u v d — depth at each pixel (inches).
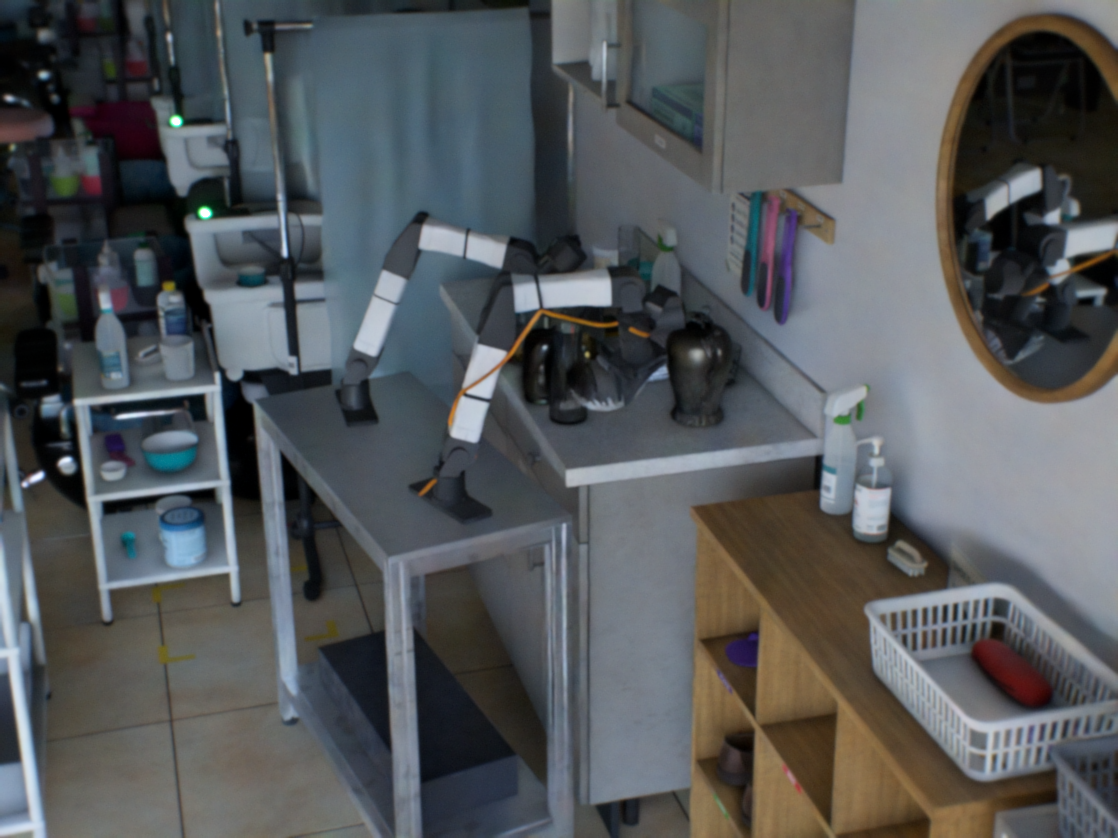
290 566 187.08
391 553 118.77
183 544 175.48
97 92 369.46
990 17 101.39
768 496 122.67
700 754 129.19
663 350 123.99
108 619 175.46
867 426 124.24
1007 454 105.07
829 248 127.12
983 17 102.16
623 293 118.98
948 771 91.41
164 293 176.59
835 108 121.00
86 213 281.60
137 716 160.06
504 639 162.54
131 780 150.72
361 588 182.22
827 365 129.96
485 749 137.10
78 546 192.31
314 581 179.20
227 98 216.34
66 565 188.14
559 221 202.85
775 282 138.25
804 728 114.08
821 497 120.30
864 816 103.72
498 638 172.16
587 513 128.85
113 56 340.32
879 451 122.76
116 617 177.28
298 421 140.93
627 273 119.41
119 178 271.92
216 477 173.22
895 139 114.75
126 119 336.64
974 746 93.36
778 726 114.30
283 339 184.80
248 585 183.19
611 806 140.62
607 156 180.32
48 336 200.92
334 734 146.33
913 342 115.50
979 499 109.20
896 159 114.92
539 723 157.86
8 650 132.59
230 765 152.43
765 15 116.80
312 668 156.30
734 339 147.16
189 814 145.99
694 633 125.32
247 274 185.12
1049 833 85.09
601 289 119.03
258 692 163.43
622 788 140.07
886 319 119.11
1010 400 103.93
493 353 120.28
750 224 137.31
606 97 139.32
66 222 264.34
